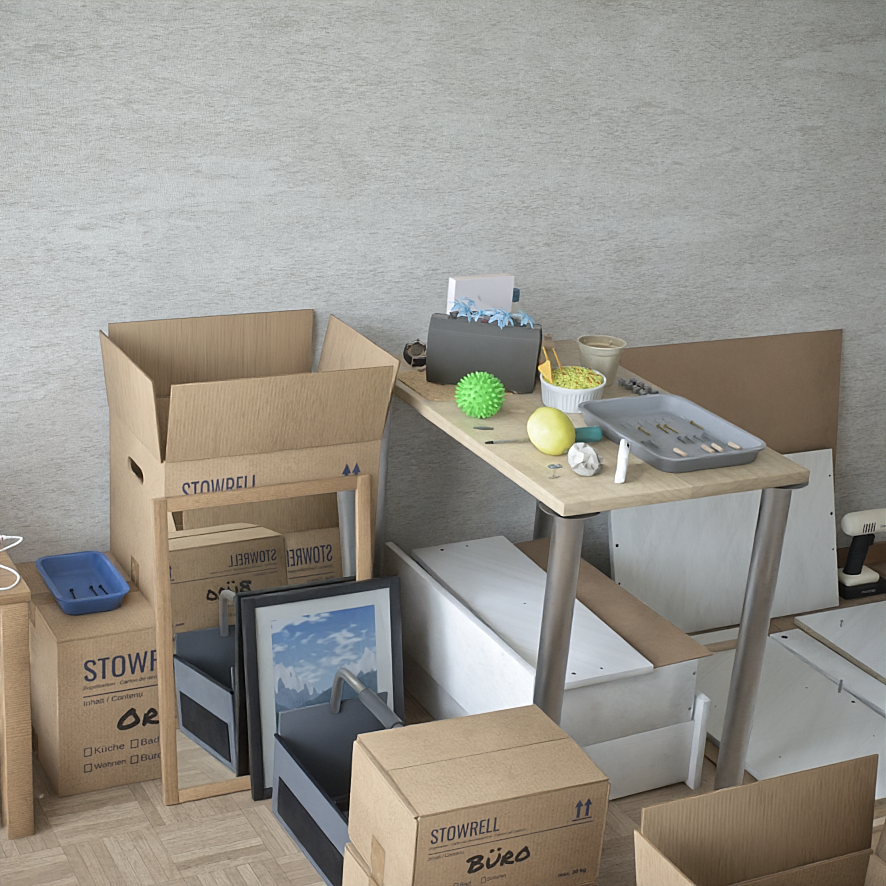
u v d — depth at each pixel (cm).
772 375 378.2
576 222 341.5
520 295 342.4
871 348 391.1
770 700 344.1
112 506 315.1
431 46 312.3
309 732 294.3
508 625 309.4
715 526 375.6
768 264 367.8
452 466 351.4
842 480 403.6
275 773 293.5
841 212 371.3
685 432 295.7
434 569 330.6
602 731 299.9
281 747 289.3
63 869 278.2
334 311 324.8
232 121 300.8
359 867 253.3
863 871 244.5
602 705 297.4
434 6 309.5
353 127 311.7
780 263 369.2
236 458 288.2
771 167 358.0
